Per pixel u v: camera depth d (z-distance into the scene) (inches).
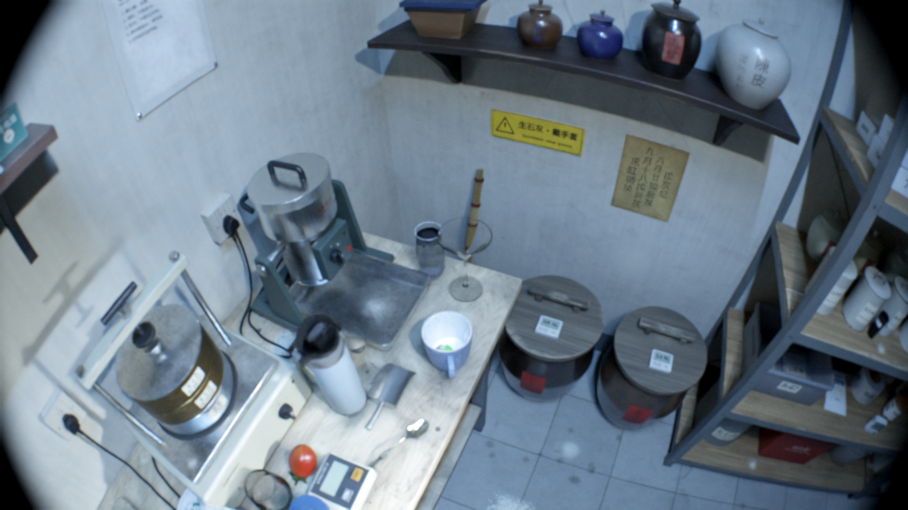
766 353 36.77
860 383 40.82
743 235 47.59
